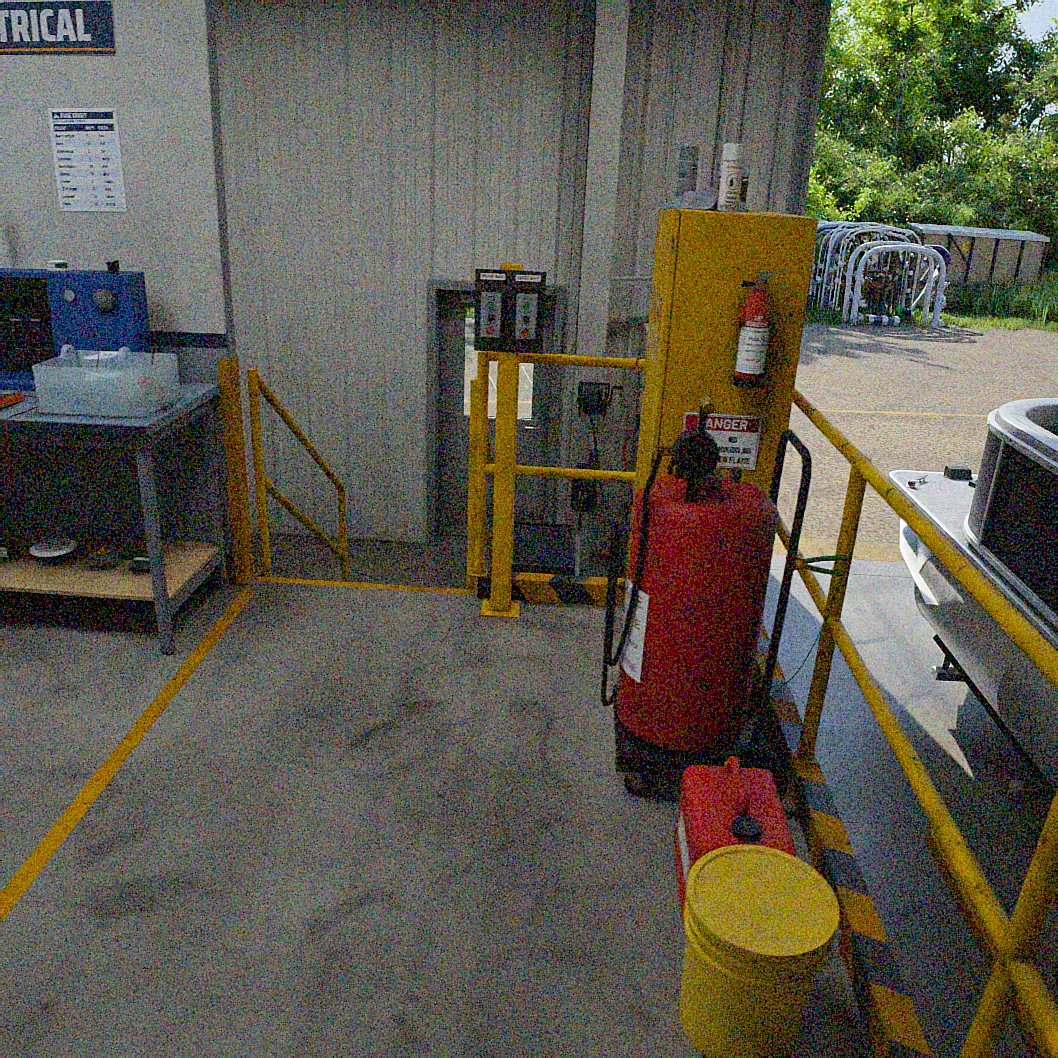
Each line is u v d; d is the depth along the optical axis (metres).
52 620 3.518
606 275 6.056
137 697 3.041
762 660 3.272
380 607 3.760
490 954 2.096
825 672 2.575
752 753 2.492
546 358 3.497
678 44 5.857
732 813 2.158
